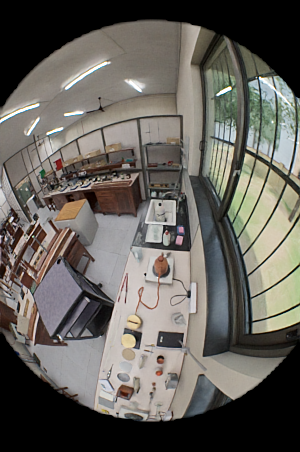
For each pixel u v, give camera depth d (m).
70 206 2.054
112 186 2.265
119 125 1.908
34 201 3.661
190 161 1.221
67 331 0.418
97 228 2.614
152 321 0.646
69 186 2.761
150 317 0.670
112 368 0.312
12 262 0.847
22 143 1.310
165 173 2.594
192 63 0.301
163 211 1.503
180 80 1.071
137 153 2.353
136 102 3.252
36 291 0.520
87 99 1.901
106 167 2.458
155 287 0.849
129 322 0.598
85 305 0.632
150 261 0.954
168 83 1.877
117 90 2.034
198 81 0.470
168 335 0.542
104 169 2.501
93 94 1.735
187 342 0.477
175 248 1.107
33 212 3.792
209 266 0.483
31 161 2.568
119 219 2.781
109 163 2.485
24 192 3.813
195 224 0.910
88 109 2.903
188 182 1.392
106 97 2.364
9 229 1.231
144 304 0.743
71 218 1.738
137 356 0.427
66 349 0.589
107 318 1.093
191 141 1.056
